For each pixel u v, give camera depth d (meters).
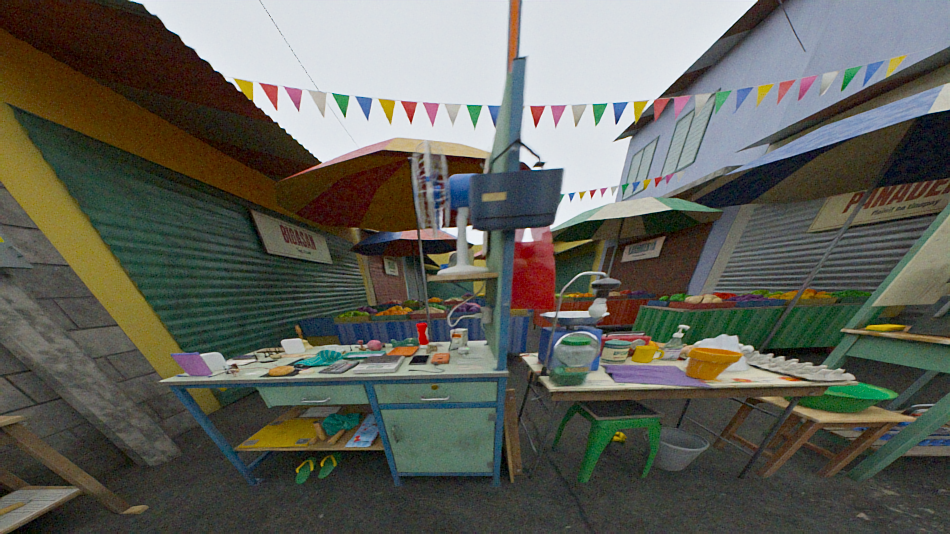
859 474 1.245
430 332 3.174
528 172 0.582
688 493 1.238
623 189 5.390
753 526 1.061
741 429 1.724
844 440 1.297
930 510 1.092
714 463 1.426
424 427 1.125
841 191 2.732
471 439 1.154
